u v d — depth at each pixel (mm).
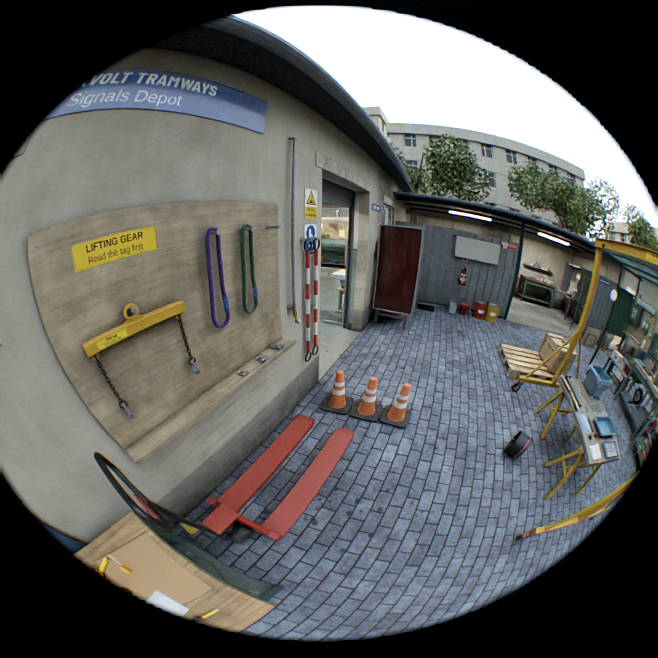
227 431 1319
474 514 891
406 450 1639
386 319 4178
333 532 962
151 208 605
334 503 1204
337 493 1289
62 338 410
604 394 1470
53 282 350
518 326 3971
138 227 590
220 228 941
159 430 794
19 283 224
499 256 3844
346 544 858
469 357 2949
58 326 392
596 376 1016
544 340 2494
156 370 804
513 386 2127
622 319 1478
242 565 622
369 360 2958
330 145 1538
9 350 199
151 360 777
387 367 2808
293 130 1091
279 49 290
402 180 3741
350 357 3025
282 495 1258
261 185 1085
